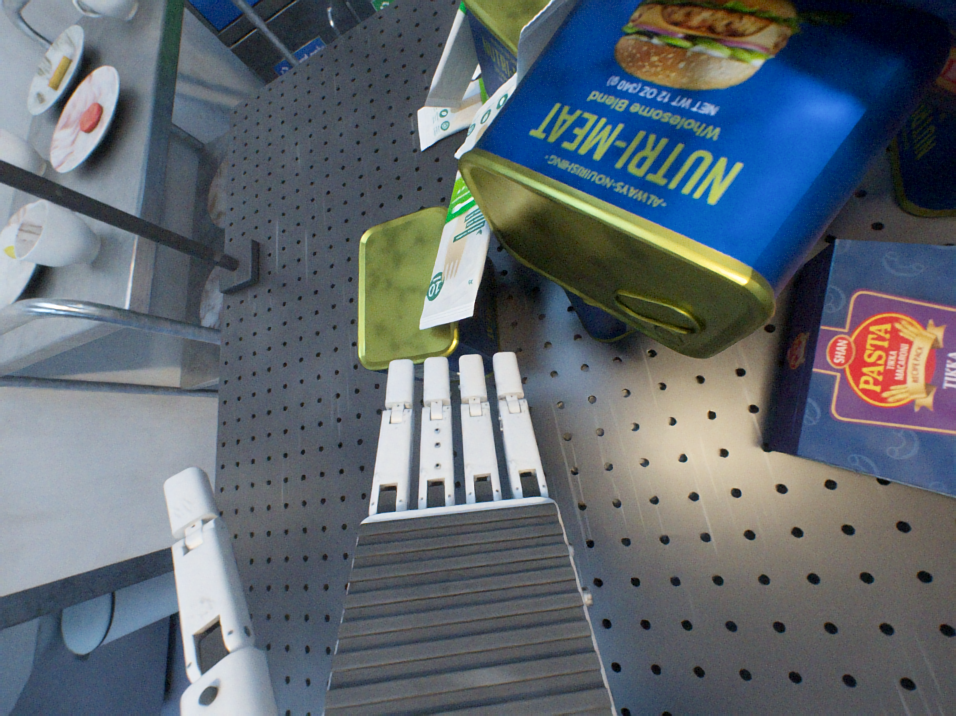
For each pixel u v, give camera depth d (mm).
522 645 93
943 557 184
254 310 425
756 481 218
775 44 95
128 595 1153
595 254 129
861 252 190
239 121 517
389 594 102
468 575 107
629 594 231
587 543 251
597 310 196
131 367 848
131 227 339
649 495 238
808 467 210
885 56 86
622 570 235
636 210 98
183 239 378
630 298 145
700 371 240
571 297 254
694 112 99
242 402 402
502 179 122
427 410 171
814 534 204
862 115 85
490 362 276
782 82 92
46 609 652
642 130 103
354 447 334
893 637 185
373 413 333
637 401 251
